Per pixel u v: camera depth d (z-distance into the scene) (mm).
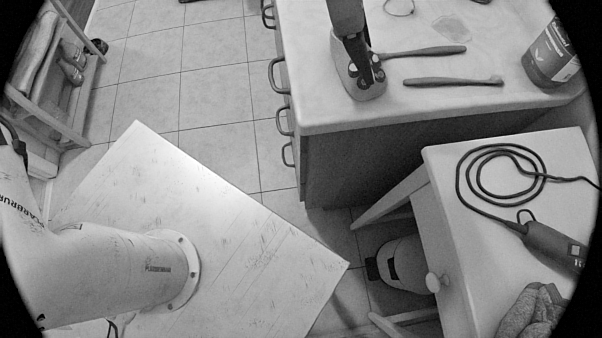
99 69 1489
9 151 160
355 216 1166
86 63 1374
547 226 329
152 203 417
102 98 1412
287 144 1005
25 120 1068
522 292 313
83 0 1759
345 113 403
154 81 1441
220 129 1326
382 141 523
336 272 378
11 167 153
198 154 1280
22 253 123
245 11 1622
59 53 1319
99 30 1615
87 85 1338
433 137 541
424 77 415
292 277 377
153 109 1375
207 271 381
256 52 1497
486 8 493
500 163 394
